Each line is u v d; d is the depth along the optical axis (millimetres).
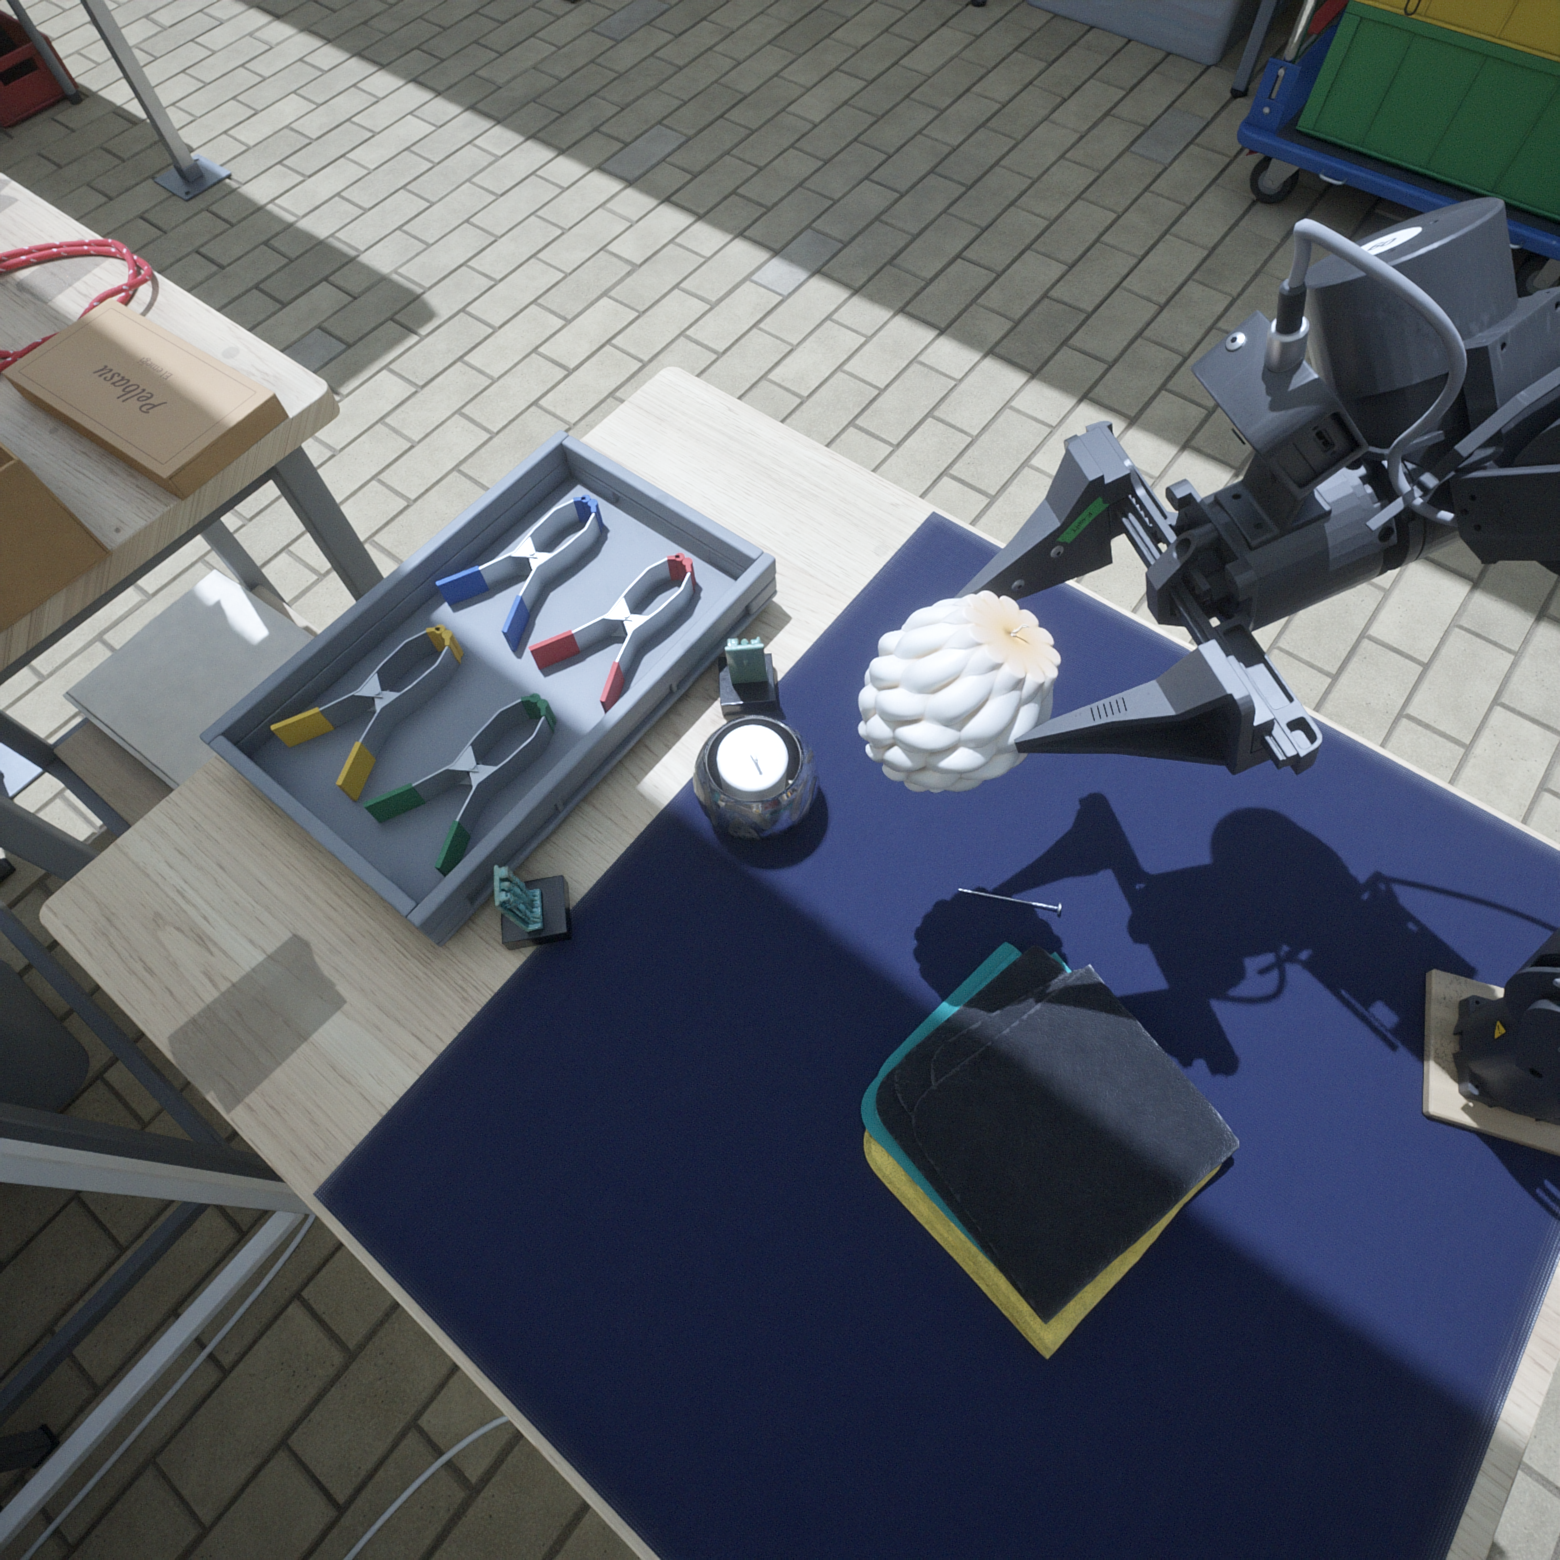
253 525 1661
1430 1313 471
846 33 2320
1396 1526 434
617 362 1819
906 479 1661
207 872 602
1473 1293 475
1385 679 1446
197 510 695
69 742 1266
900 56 2268
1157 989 549
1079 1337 472
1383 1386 458
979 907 574
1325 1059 528
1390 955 553
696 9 2395
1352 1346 466
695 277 1924
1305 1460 446
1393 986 545
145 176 2145
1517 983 438
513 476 680
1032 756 620
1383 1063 526
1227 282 1866
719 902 581
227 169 2148
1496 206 310
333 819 599
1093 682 643
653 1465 454
